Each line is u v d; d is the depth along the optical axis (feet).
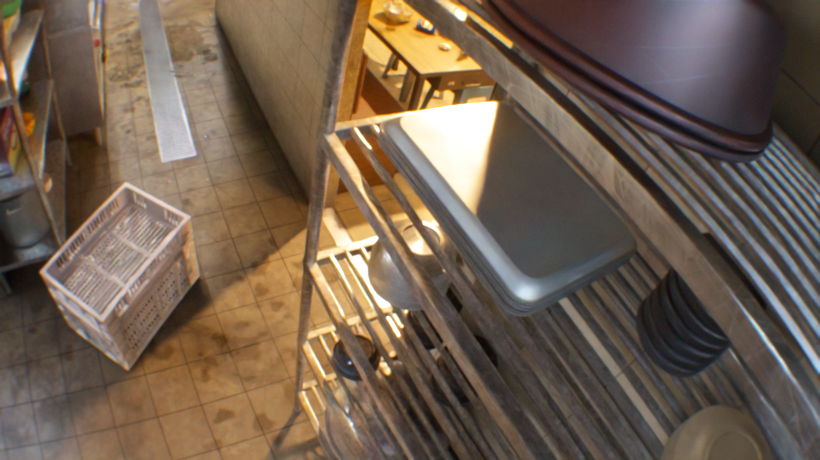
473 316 3.800
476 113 3.132
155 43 11.574
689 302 1.973
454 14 1.657
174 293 6.628
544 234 2.474
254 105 10.391
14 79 4.323
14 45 4.828
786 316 0.971
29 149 4.705
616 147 1.262
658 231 1.139
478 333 5.031
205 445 5.398
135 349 5.931
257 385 6.192
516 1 1.594
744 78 1.266
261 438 5.679
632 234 2.974
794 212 1.404
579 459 1.824
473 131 2.977
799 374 0.815
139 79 10.321
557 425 1.925
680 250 1.087
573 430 3.222
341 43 2.520
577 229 2.559
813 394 0.777
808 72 1.734
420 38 8.963
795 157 1.750
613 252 2.537
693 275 1.062
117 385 5.571
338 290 7.586
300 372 5.163
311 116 7.763
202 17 13.000
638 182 1.172
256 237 7.938
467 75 8.590
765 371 0.883
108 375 5.622
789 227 1.339
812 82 1.728
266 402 6.053
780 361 0.843
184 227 6.283
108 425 5.133
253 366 6.374
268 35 8.958
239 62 11.398
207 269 7.281
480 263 2.377
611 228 2.633
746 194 1.380
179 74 10.729
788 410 0.814
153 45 11.488
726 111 1.324
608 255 2.514
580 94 1.488
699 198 1.206
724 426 1.817
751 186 1.369
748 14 1.150
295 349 6.717
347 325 3.504
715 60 1.242
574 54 1.399
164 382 5.833
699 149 1.362
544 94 1.386
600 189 3.168
